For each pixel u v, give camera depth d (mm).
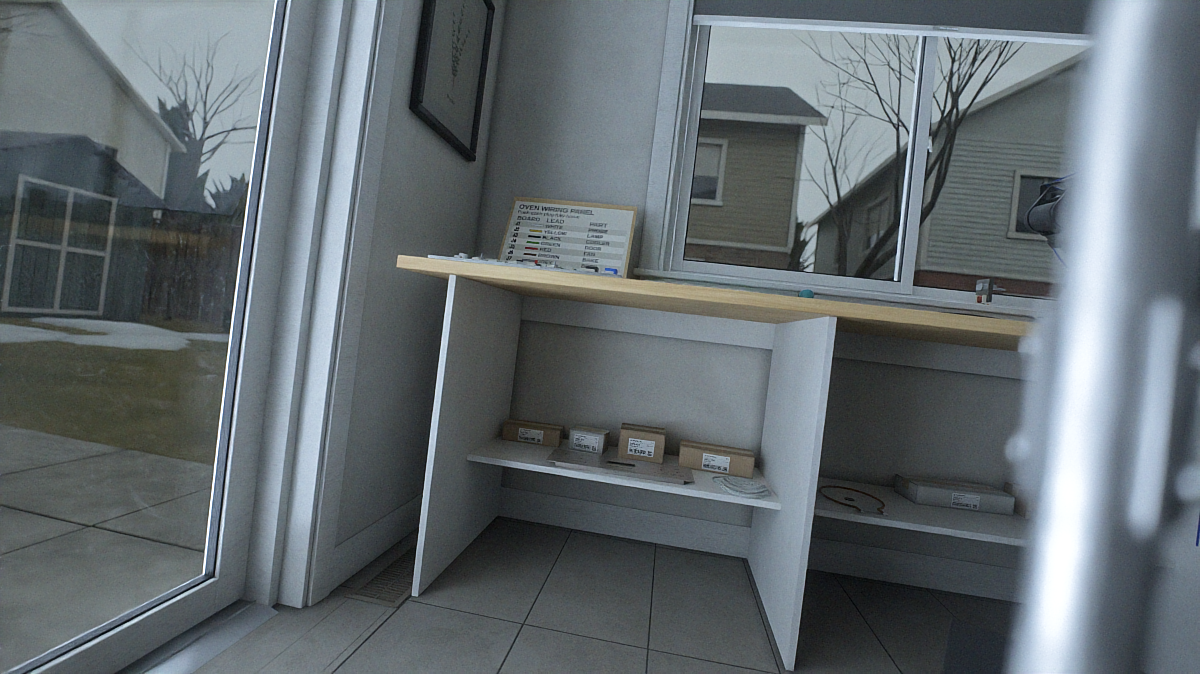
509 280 1270
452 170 1697
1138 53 152
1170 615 1273
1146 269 148
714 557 1770
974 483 1675
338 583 1306
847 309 1135
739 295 1167
